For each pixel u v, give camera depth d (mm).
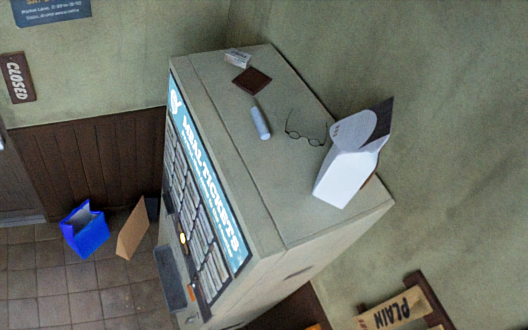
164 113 1678
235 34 1371
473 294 373
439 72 479
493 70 367
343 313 759
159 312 1693
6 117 1496
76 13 1246
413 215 546
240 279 629
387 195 597
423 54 513
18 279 1832
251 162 700
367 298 667
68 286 1819
